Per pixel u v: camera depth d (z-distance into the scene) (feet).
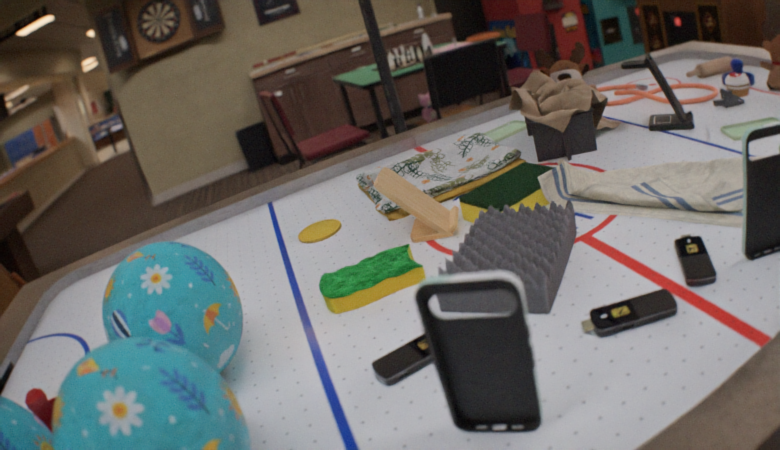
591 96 2.939
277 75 14.295
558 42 15.575
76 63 30.169
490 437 1.320
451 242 2.466
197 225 3.661
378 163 3.963
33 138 46.435
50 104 47.568
